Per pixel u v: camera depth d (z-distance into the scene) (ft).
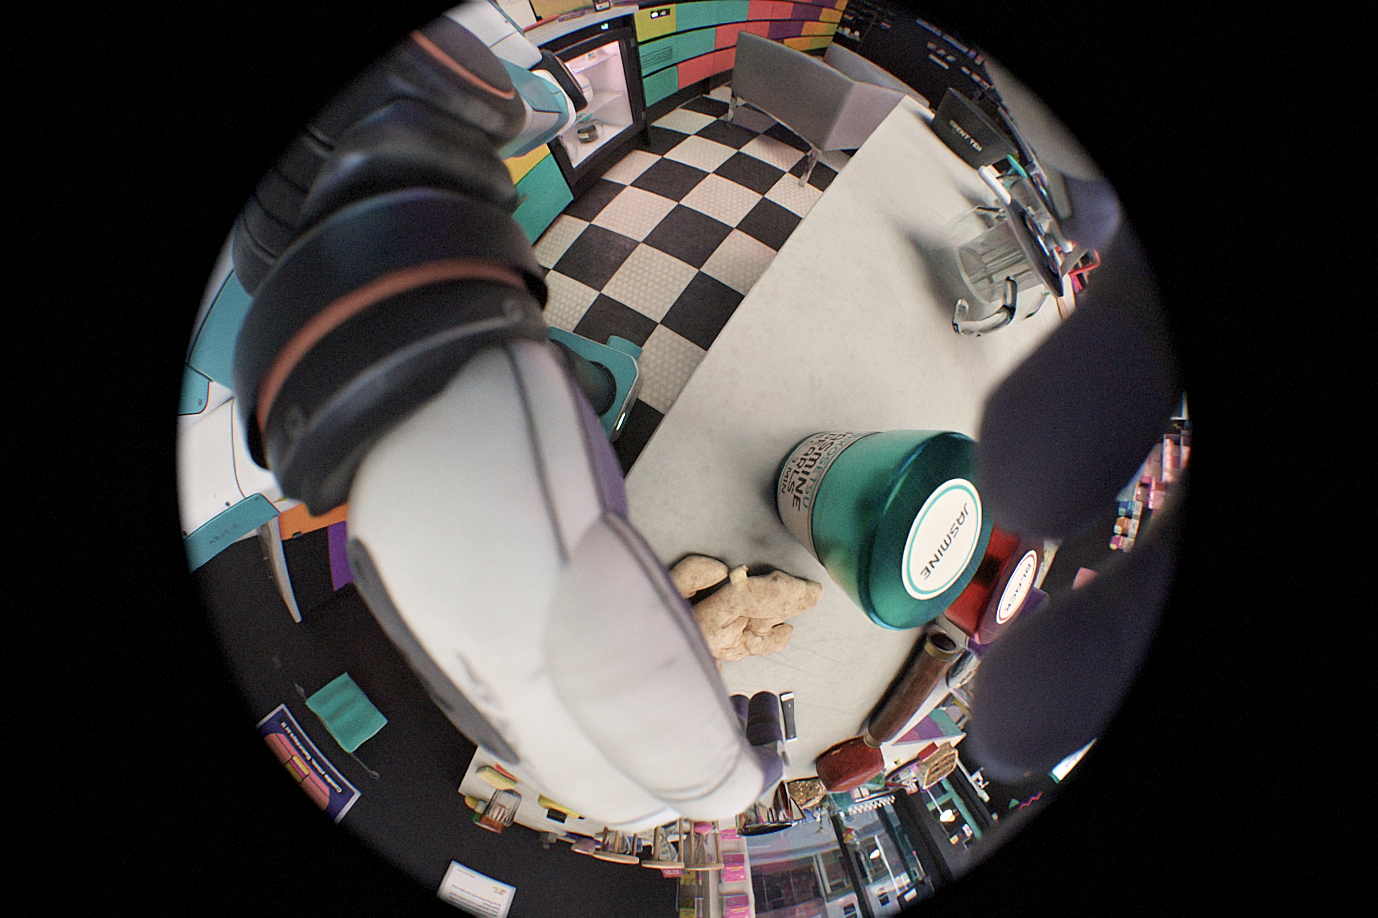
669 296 3.436
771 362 0.577
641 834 0.832
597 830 0.900
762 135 3.049
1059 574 2.036
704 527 0.610
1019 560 0.252
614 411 2.860
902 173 0.494
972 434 0.583
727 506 0.605
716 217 3.301
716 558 0.616
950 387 0.573
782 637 0.565
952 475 0.239
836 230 0.539
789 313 0.565
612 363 2.815
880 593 0.252
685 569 0.560
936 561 0.247
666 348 3.504
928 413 0.581
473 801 0.899
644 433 3.605
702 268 3.392
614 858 0.338
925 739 2.594
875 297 0.556
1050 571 2.318
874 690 0.669
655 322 3.472
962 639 0.460
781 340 0.572
